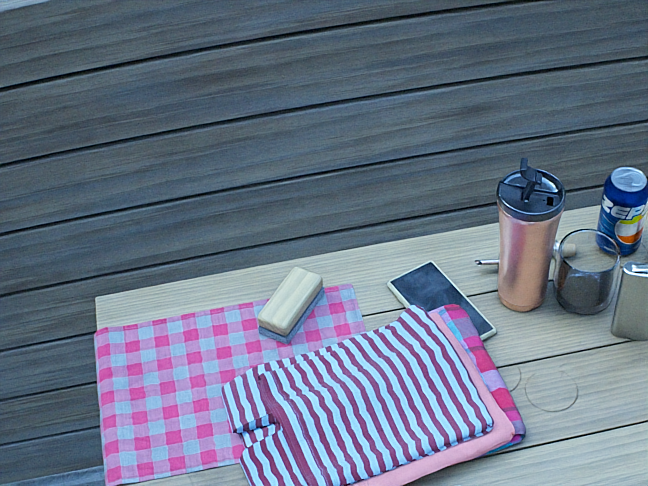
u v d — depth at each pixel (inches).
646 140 67.46
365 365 52.03
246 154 61.19
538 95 62.71
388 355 52.22
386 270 57.93
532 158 66.51
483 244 59.00
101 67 54.85
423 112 61.81
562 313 55.79
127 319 56.17
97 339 55.32
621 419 51.52
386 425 50.15
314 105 60.14
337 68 58.03
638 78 63.33
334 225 67.10
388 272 57.84
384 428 50.08
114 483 49.64
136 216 62.73
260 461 49.70
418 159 64.55
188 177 61.47
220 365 54.07
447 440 49.30
